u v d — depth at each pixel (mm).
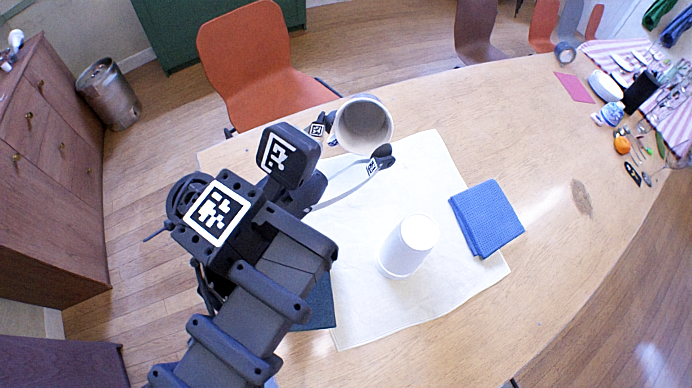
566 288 488
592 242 535
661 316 1036
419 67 1846
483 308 478
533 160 636
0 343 396
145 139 1530
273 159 255
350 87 1718
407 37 2025
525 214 567
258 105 1062
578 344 1032
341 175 595
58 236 827
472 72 778
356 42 1955
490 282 499
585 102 778
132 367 969
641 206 587
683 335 951
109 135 1554
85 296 1048
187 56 1713
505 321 465
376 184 588
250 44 971
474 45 1316
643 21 1662
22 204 657
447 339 455
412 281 502
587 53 961
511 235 528
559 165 635
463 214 547
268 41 1009
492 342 448
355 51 1899
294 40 1956
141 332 1049
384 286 497
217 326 133
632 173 642
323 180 331
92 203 1175
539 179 611
